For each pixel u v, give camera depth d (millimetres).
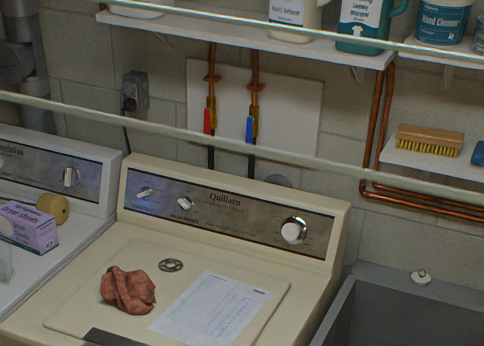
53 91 2148
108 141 2178
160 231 2019
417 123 1748
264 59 1809
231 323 1703
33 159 2085
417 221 1911
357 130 1823
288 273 1880
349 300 1952
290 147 1910
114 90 2055
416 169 1822
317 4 1522
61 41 2027
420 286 1948
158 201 1982
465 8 1450
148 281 1754
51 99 2169
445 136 1638
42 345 1631
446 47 1499
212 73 1839
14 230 1901
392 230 1959
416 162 1635
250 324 1703
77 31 1985
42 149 2063
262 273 1885
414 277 1950
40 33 1990
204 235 1961
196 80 1904
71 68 2070
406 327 1990
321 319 1915
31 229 1856
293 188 2008
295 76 1793
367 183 1903
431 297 1909
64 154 2040
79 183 2050
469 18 1557
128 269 1868
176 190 1951
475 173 1595
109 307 1737
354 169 325
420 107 1721
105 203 2039
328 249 1839
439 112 1709
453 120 1707
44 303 1743
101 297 1768
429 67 1655
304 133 1868
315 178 1959
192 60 1873
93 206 2056
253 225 1897
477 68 1457
